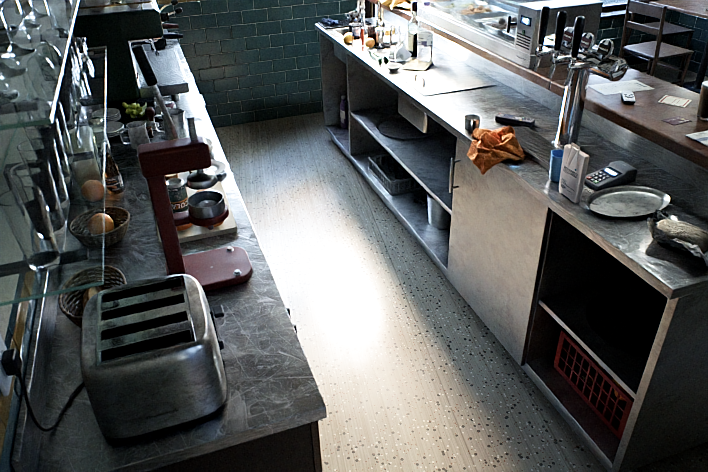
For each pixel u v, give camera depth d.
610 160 2.189
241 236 1.813
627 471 1.979
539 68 2.576
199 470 1.202
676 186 2.004
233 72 4.789
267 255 3.325
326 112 4.557
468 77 3.052
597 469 2.106
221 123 4.970
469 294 2.713
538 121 2.532
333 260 3.264
